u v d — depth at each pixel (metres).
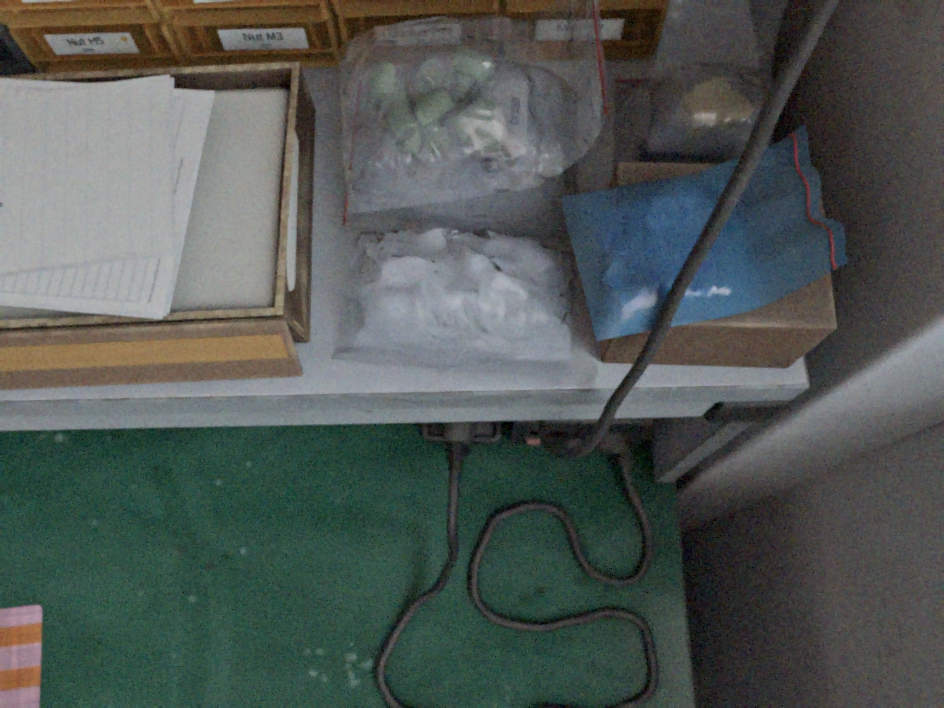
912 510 0.579
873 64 0.401
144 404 0.438
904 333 0.378
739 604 0.981
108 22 0.452
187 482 0.743
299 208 0.453
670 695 0.678
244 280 0.411
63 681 0.692
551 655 0.690
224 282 0.411
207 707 0.683
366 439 0.752
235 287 0.410
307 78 0.492
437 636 0.697
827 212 0.458
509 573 0.712
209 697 0.685
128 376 0.420
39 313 0.409
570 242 0.454
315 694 0.684
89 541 0.728
